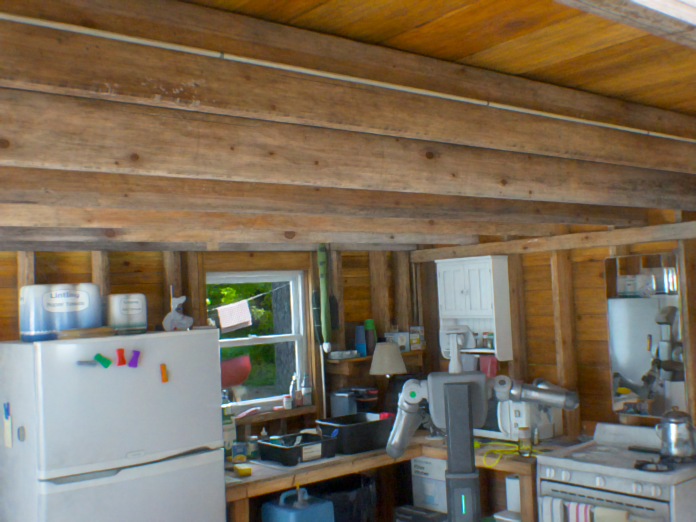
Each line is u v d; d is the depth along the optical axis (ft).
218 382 12.403
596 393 15.735
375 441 15.165
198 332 12.171
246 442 15.708
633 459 13.113
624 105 6.505
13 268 13.545
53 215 9.427
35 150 5.389
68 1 3.548
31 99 5.394
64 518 10.717
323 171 6.990
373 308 18.622
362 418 16.094
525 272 17.059
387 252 19.156
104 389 11.121
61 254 14.087
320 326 16.878
